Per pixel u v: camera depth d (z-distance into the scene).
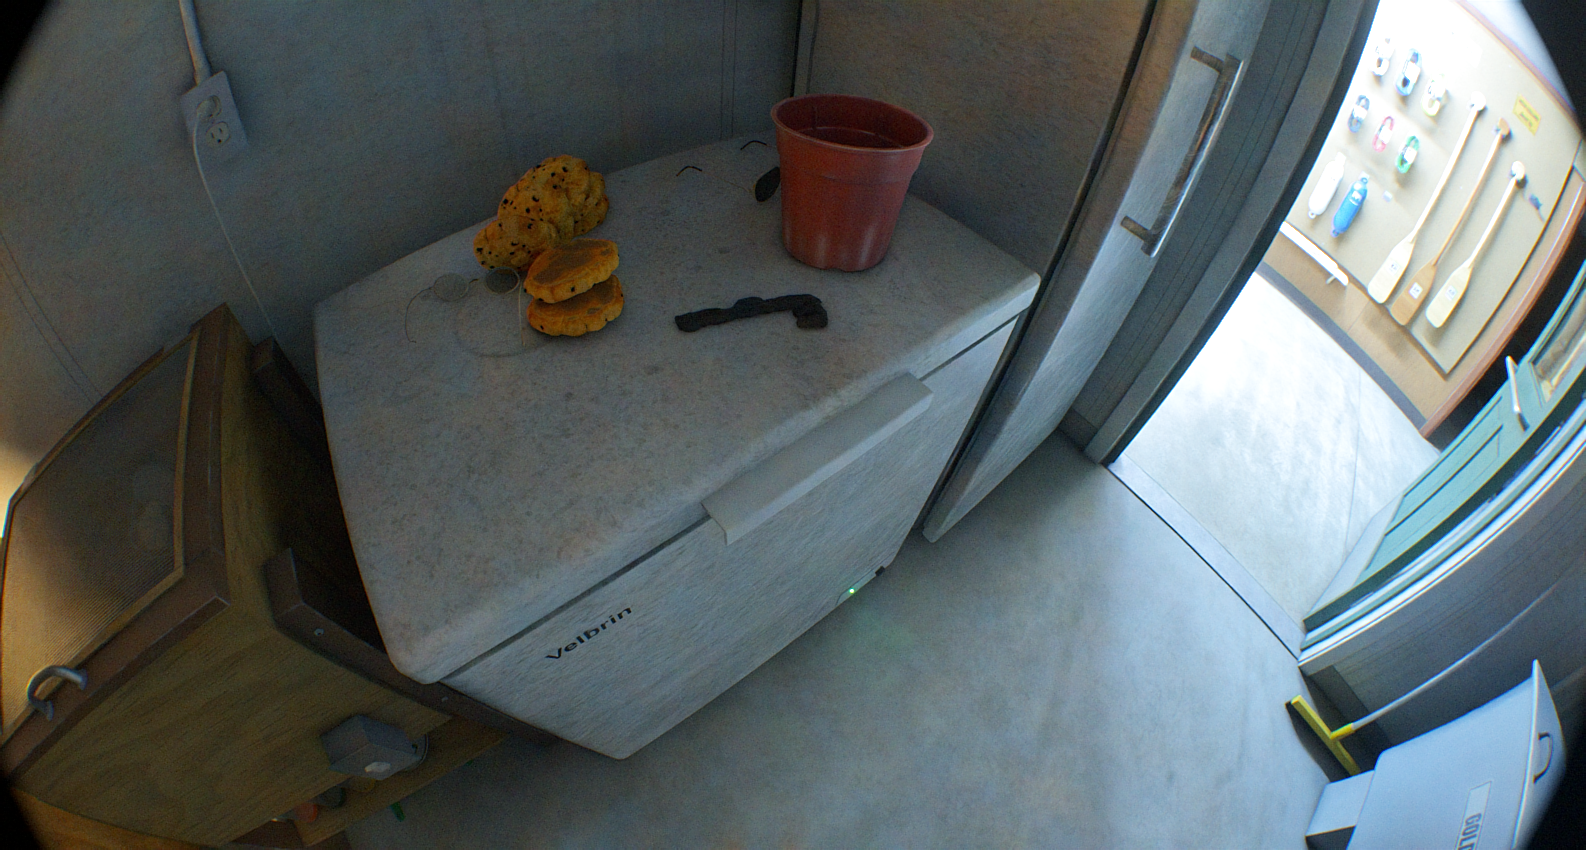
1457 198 1.147
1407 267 1.625
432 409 0.440
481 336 0.499
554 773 0.937
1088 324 0.886
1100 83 0.506
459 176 0.690
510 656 0.397
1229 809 0.870
